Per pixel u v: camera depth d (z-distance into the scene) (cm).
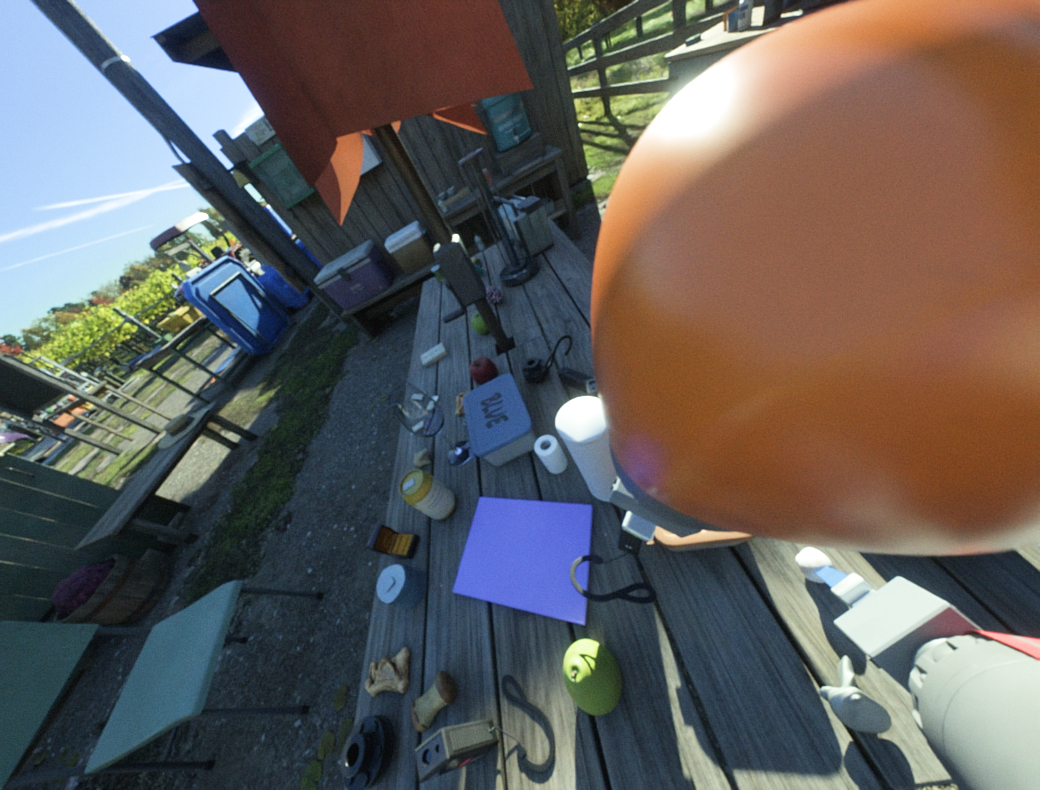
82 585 181.0
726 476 6.7
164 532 218.4
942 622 20.3
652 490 12.4
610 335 8.4
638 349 7.1
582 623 42.5
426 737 42.3
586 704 33.9
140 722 99.1
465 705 42.8
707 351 5.4
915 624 20.8
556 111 347.1
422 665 48.6
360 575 152.5
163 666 110.1
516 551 52.5
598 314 9.3
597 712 34.1
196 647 108.4
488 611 49.4
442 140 269.8
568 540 50.2
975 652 16.6
